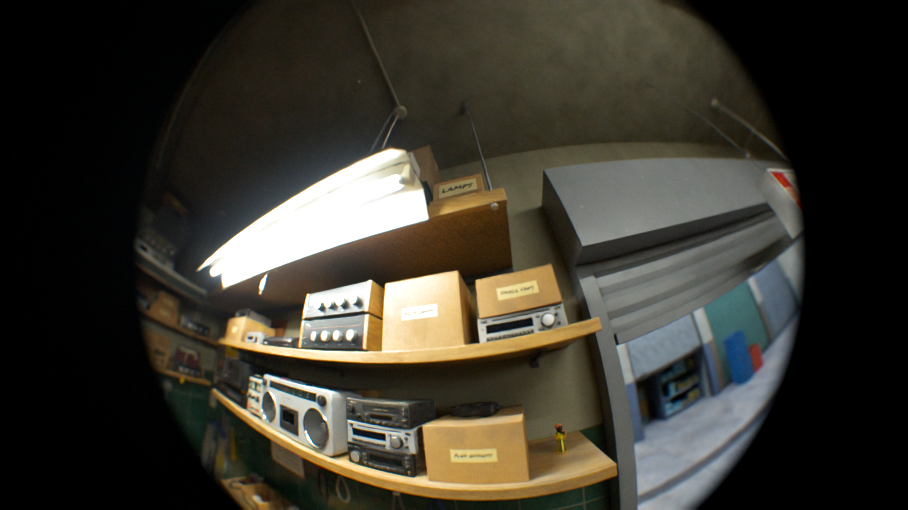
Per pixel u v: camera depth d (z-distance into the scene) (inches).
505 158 43.83
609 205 22.44
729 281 15.56
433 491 9.17
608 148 39.68
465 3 17.34
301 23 13.40
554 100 32.92
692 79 20.37
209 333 32.41
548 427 18.23
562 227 26.24
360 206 17.91
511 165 42.06
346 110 30.15
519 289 17.45
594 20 17.58
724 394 60.08
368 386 25.00
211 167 26.06
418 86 29.42
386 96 29.89
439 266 26.92
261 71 16.76
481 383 22.89
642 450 66.33
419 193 17.35
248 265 21.21
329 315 20.34
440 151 42.23
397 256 24.07
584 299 22.40
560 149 42.15
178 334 22.96
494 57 25.89
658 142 38.17
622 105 31.65
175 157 16.75
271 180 37.46
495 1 17.09
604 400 16.95
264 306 35.54
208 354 32.91
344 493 15.49
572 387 20.03
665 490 27.47
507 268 29.03
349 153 38.38
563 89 30.67
